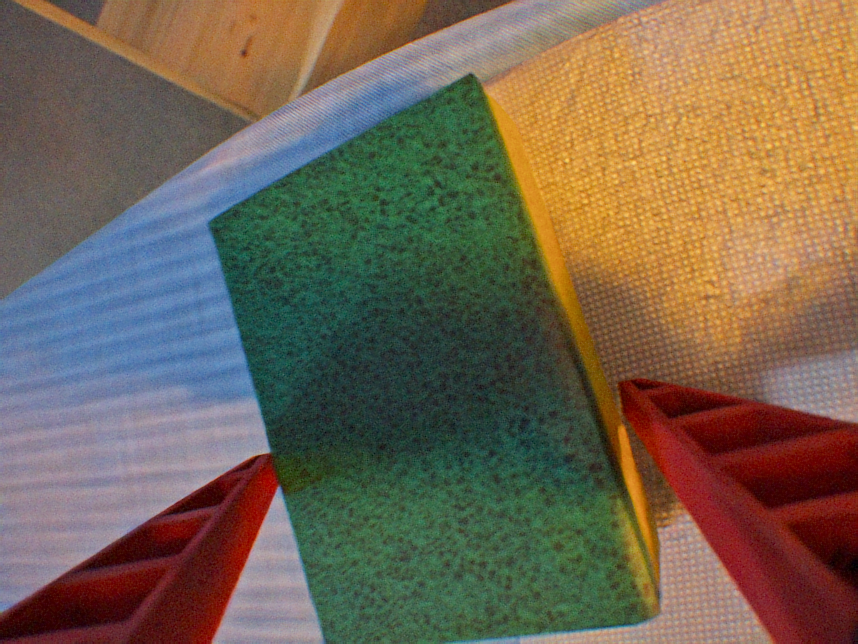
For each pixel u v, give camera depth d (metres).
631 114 0.117
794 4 0.106
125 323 0.173
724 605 0.110
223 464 0.158
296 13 0.953
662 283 0.115
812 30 0.105
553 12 0.124
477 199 0.095
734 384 0.110
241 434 0.156
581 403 0.089
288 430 0.114
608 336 0.119
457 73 0.132
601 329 0.119
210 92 0.768
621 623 0.087
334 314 0.108
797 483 0.074
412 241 0.101
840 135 0.103
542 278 0.091
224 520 0.094
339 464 0.108
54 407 0.186
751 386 0.108
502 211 0.094
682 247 0.113
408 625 0.103
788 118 0.106
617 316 0.118
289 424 0.114
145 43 1.086
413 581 0.102
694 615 0.112
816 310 0.104
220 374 0.159
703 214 0.112
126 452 0.173
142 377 0.170
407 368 0.102
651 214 0.115
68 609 0.084
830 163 0.104
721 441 0.088
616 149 0.118
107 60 1.424
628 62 0.117
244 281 0.118
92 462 0.179
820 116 0.104
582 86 0.121
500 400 0.094
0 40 1.593
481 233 0.095
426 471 0.100
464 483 0.097
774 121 0.107
